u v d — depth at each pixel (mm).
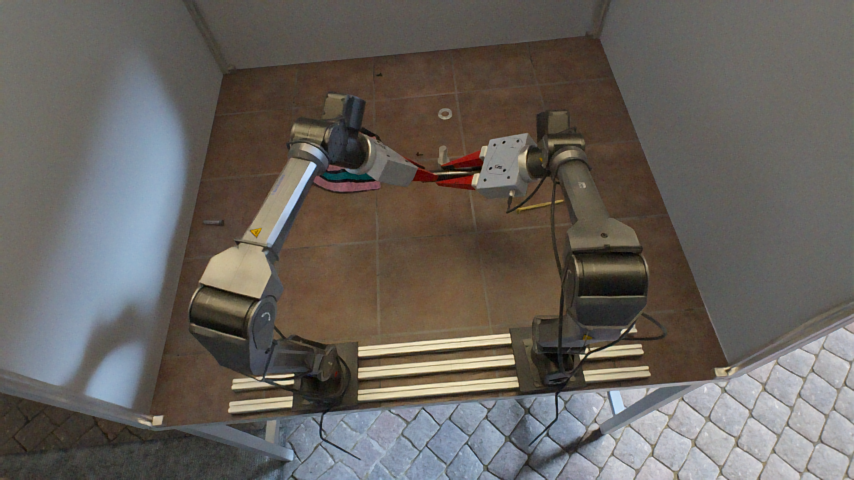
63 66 799
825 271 676
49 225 738
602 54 1385
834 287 664
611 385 915
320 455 1646
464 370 938
